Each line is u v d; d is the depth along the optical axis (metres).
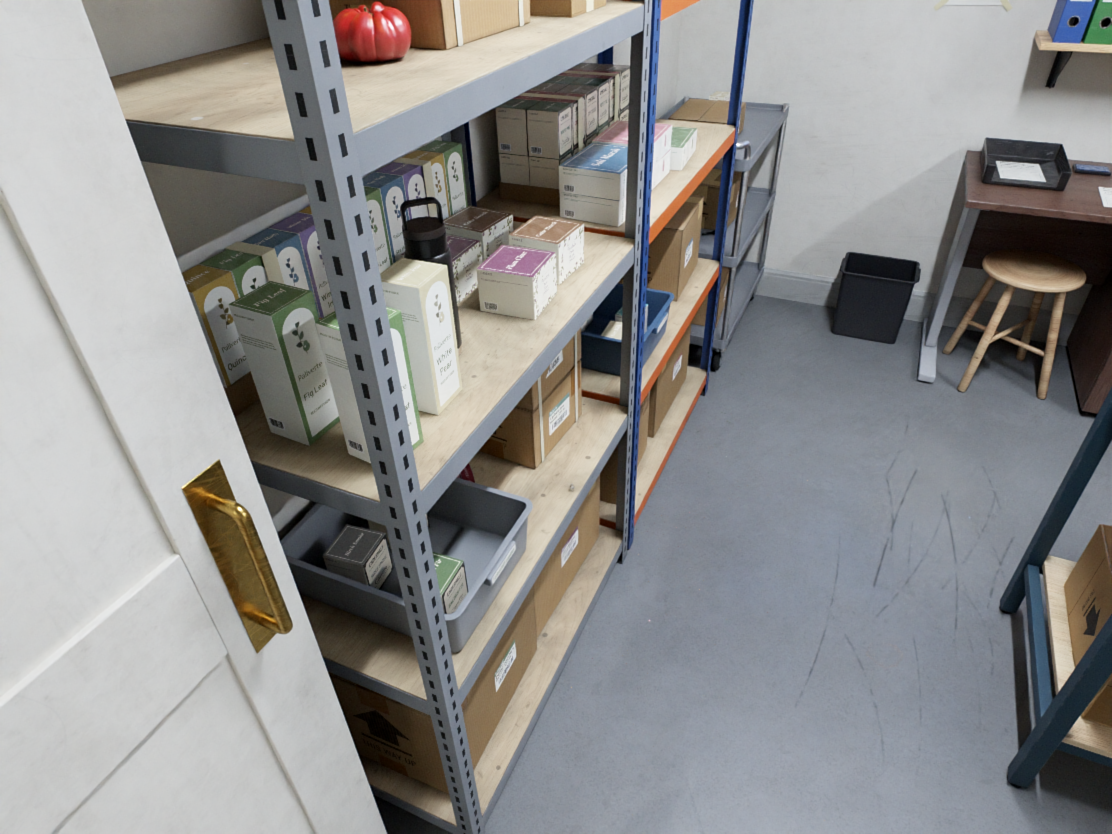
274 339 0.928
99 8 0.884
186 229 1.066
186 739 0.844
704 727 1.741
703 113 2.603
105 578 0.694
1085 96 2.581
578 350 1.707
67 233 0.576
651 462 2.375
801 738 1.713
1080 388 2.713
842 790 1.614
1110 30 2.279
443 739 1.257
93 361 0.622
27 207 0.546
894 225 3.085
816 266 3.321
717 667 1.871
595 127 1.862
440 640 1.102
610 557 2.050
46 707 0.663
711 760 1.676
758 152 2.521
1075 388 2.812
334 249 0.713
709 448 2.581
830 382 2.890
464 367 1.186
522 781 1.649
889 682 1.824
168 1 0.962
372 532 1.376
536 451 1.645
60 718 0.678
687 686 1.830
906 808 1.579
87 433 0.641
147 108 0.770
